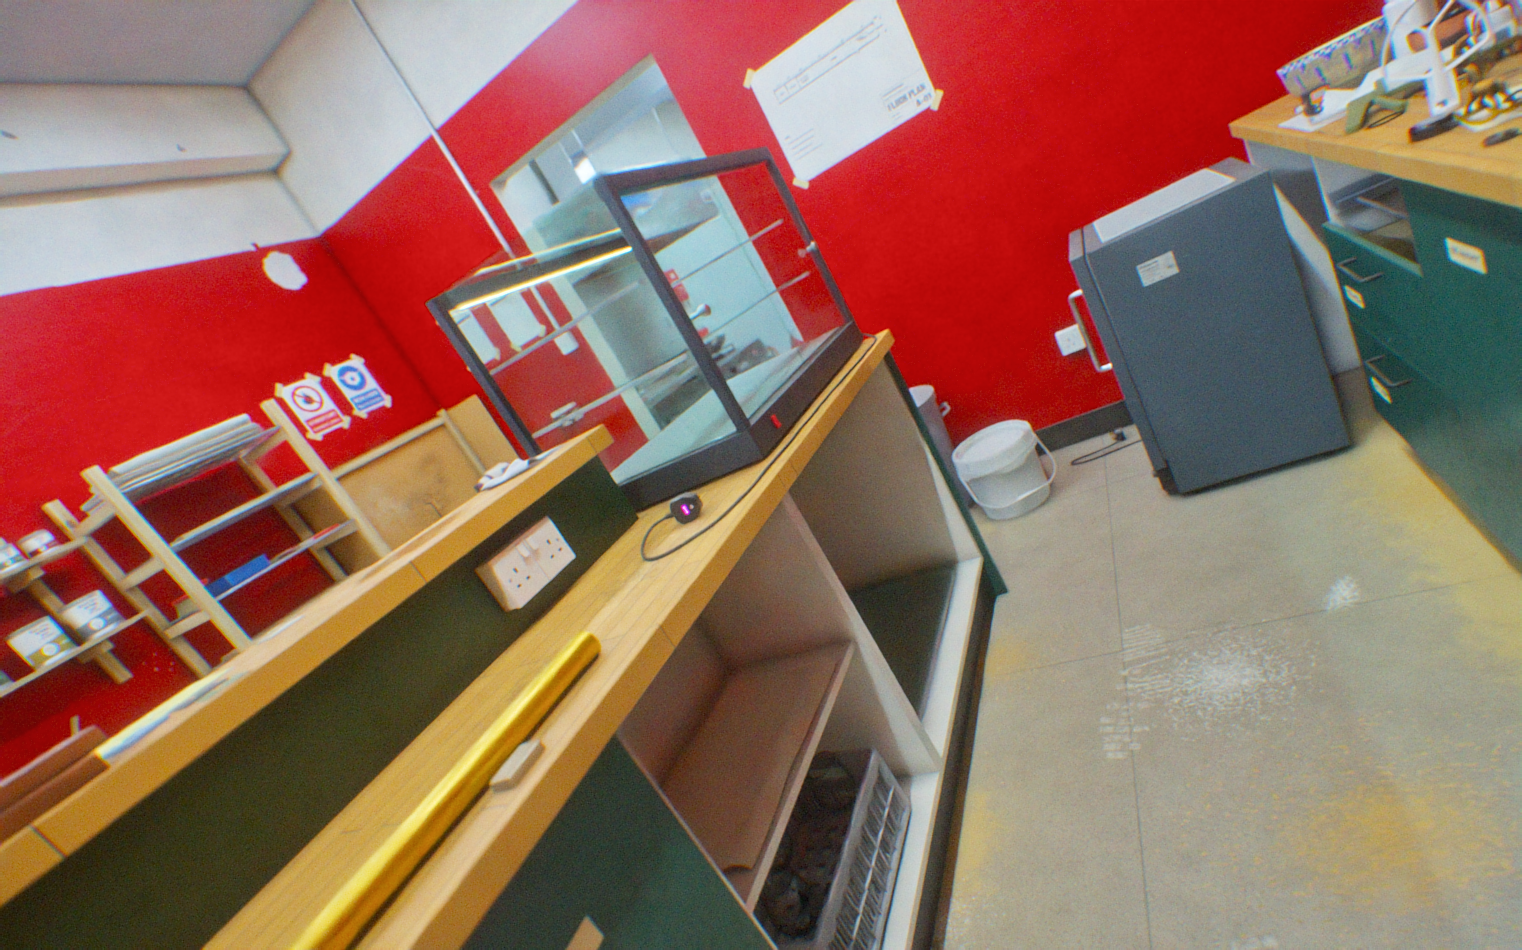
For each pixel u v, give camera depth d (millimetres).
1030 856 1410
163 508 2766
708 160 1543
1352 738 1299
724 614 1483
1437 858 1074
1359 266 1561
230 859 763
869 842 1286
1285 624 1602
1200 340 2004
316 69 3243
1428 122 1068
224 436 2693
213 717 745
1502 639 1323
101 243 2867
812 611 1409
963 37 2454
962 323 2888
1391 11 1533
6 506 2411
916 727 1478
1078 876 1326
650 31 2746
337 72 3218
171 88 3103
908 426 2079
